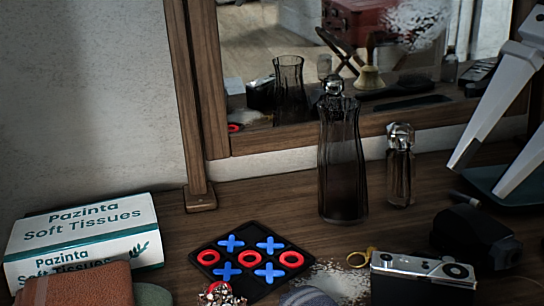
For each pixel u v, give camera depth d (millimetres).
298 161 955
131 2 840
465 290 510
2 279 726
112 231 688
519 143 920
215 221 802
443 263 538
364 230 726
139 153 924
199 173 855
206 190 869
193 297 633
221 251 711
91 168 925
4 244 958
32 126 892
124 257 685
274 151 945
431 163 900
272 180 913
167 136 918
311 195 843
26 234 712
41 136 899
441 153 933
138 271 696
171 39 782
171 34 779
